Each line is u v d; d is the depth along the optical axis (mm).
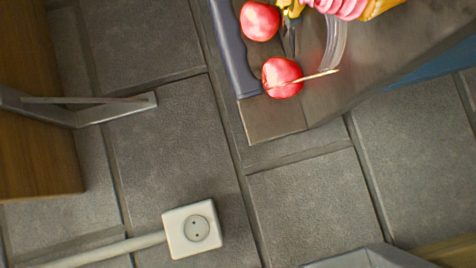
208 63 672
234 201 635
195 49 670
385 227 632
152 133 653
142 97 646
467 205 630
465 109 655
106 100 577
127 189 641
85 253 608
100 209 637
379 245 591
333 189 636
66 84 665
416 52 250
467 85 656
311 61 501
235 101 658
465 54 590
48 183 517
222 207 634
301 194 635
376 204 637
